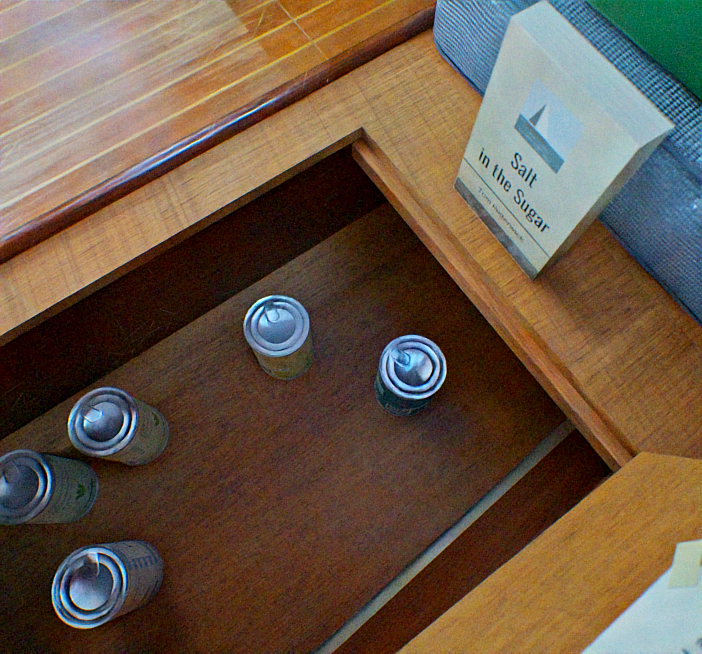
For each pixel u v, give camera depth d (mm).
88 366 672
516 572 366
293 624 627
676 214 395
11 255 459
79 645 617
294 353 626
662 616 258
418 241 787
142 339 700
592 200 347
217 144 501
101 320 607
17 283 455
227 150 500
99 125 891
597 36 402
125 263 463
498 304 472
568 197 365
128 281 577
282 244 720
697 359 443
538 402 714
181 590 636
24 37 947
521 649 296
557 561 349
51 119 893
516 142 381
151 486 673
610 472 636
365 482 679
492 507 666
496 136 396
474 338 741
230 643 620
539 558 365
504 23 435
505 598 347
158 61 934
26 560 644
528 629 308
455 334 742
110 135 885
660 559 295
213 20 965
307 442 693
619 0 381
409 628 598
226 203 482
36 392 648
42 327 552
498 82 363
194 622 626
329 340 737
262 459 685
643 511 343
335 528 661
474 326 747
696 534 295
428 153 502
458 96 524
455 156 502
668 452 419
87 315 583
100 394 601
